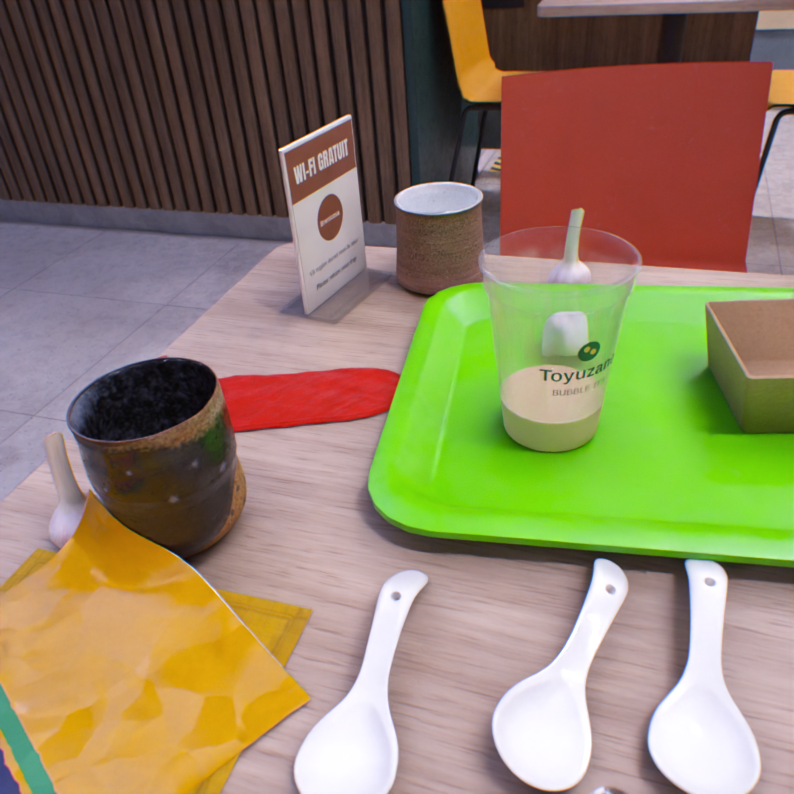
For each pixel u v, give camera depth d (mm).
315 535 450
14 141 2834
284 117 2419
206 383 432
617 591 368
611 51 2742
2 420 1897
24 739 351
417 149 2338
